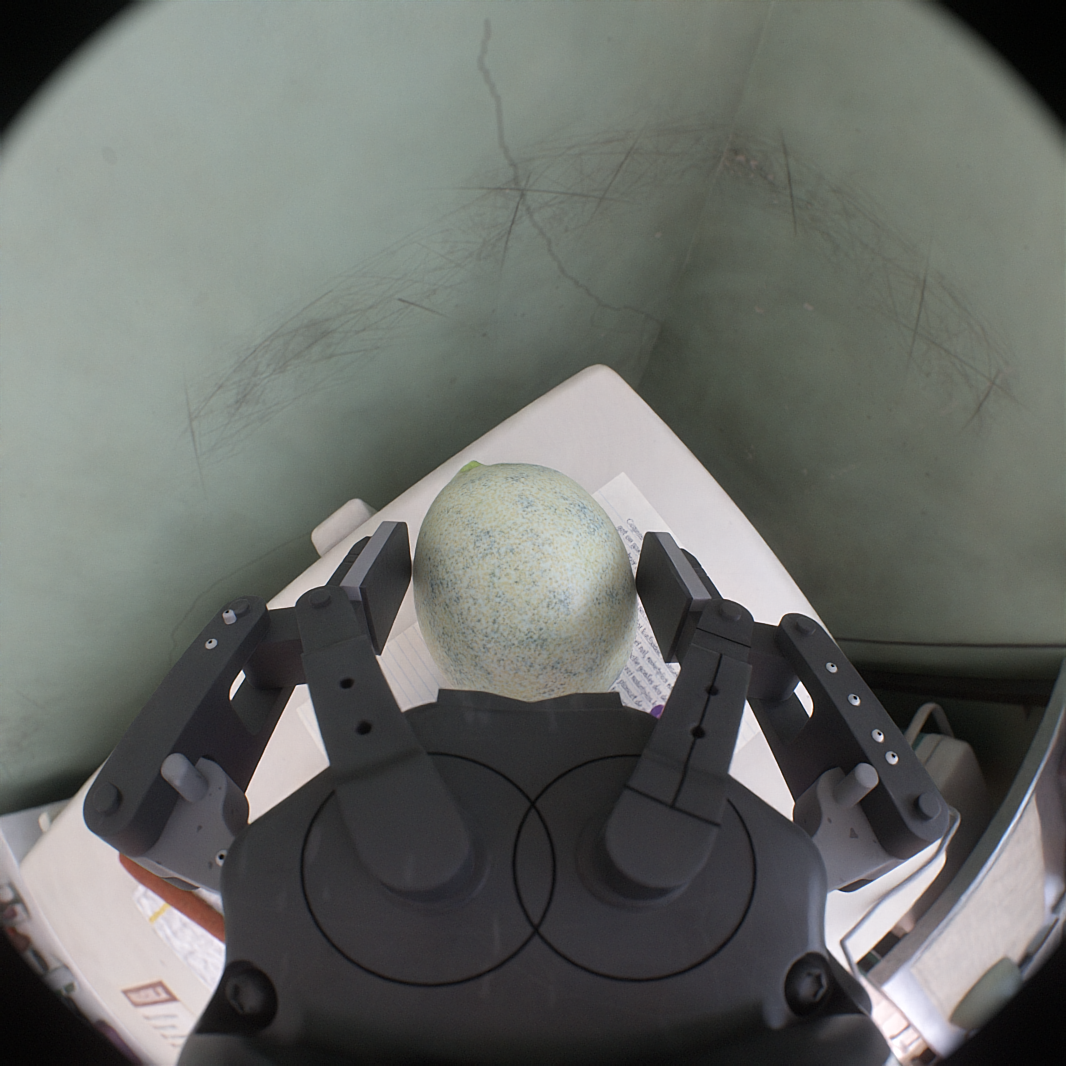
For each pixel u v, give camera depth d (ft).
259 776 0.627
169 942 0.451
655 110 0.731
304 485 1.298
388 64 0.370
